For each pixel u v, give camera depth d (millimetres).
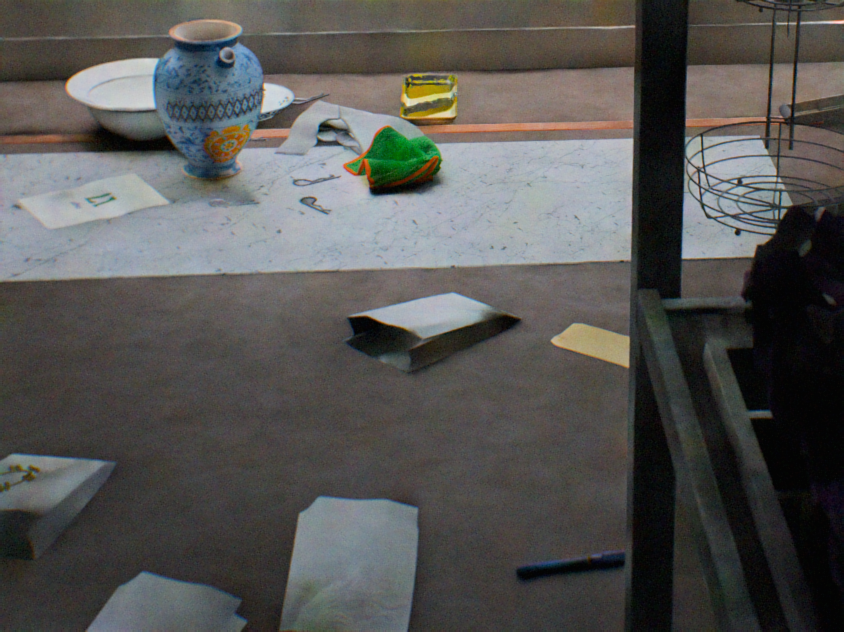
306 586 2202
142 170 3333
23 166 3343
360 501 2325
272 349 2763
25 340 2780
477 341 2790
